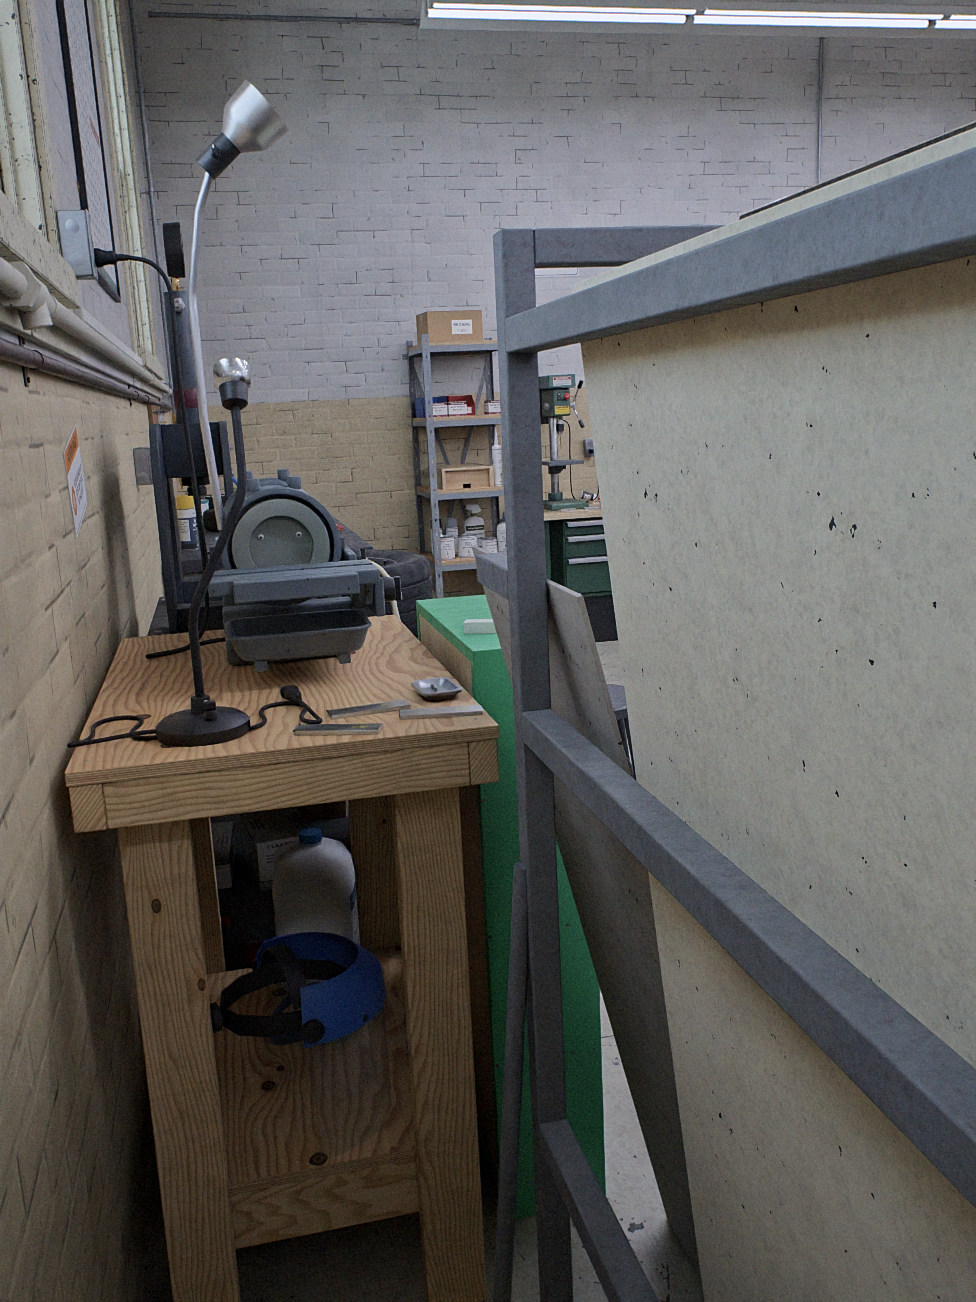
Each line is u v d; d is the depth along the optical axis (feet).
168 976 4.915
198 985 4.954
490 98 20.182
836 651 2.259
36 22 6.114
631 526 3.282
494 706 5.549
